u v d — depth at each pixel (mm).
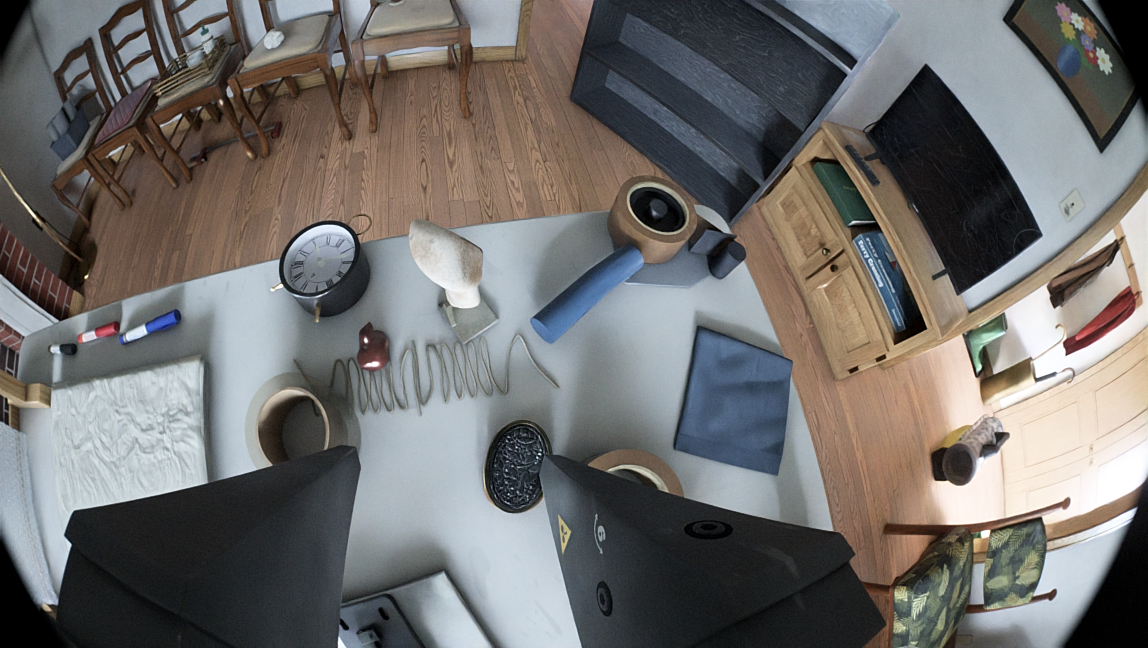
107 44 488
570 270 436
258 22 1060
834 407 1246
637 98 1694
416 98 1565
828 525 346
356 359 350
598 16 1300
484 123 1546
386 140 1424
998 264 649
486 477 308
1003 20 355
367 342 336
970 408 1411
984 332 1471
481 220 1324
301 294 314
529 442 327
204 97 891
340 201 1262
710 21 1041
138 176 1116
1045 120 373
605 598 60
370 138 1417
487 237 436
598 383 385
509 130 1549
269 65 941
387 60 1576
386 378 346
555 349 393
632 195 441
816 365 1313
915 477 1157
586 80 1639
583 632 68
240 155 1279
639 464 309
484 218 1330
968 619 497
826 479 1109
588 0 2399
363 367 331
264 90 1352
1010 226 579
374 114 1365
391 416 334
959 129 691
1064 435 700
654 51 1444
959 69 682
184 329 311
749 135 1371
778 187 1456
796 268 1464
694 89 1439
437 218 1298
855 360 1176
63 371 202
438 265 247
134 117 752
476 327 382
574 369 387
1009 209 571
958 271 822
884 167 1125
